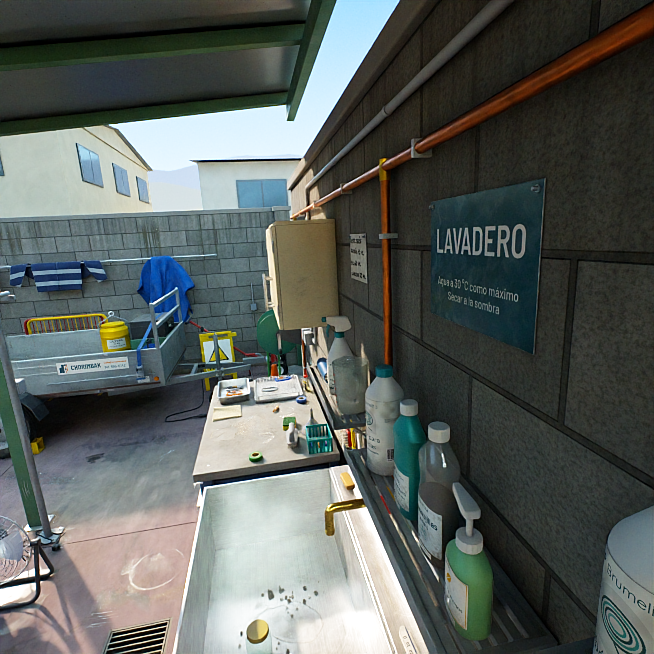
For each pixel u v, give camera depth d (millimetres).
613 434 398
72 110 2259
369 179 1027
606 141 375
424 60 721
